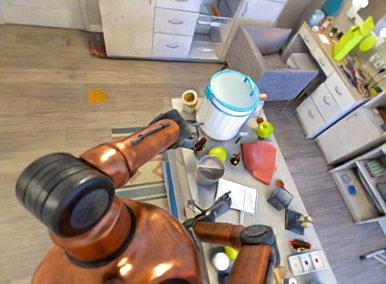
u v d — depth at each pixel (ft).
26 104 6.496
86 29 8.527
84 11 7.920
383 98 6.636
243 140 4.081
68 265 1.399
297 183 7.613
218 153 3.448
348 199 7.531
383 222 7.553
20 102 6.479
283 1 7.510
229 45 8.707
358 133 7.033
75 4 7.699
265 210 3.506
